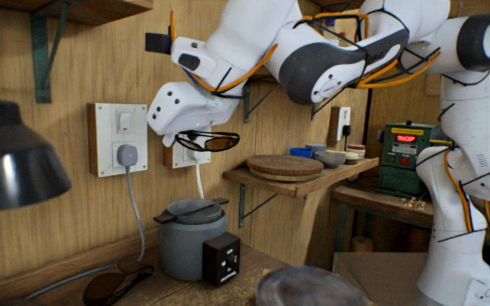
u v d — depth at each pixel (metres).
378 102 1.762
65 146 0.586
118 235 0.699
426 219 1.199
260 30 0.424
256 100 1.010
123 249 0.690
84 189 0.625
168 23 0.717
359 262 0.947
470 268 0.740
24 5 0.466
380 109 1.759
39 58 0.530
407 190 1.410
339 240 1.505
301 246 1.425
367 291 0.801
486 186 0.673
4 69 0.499
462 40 0.564
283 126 1.157
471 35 0.552
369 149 1.823
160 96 0.455
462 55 0.572
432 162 0.787
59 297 0.551
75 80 0.582
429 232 1.495
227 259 0.594
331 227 1.672
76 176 0.609
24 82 0.522
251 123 1.007
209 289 0.593
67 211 0.606
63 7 0.433
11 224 0.537
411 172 1.389
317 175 0.895
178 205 0.703
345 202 1.418
